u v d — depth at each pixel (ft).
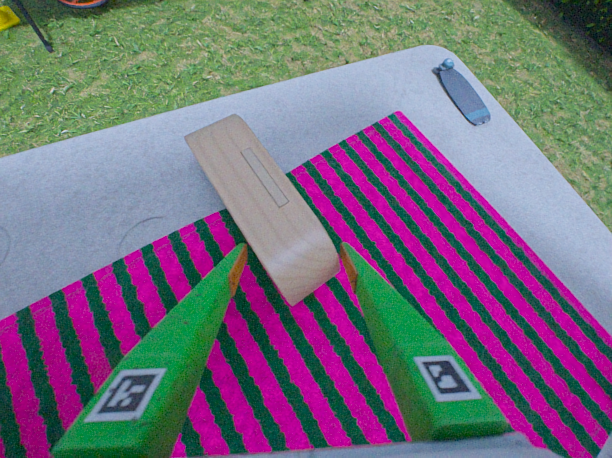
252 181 0.465
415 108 0.922
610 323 0.688
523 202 0.810
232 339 0.592
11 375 0.532
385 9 5.140
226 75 4.093
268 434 0.532
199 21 4.532
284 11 4.858
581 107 4.544
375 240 0.710
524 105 4.437
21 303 0.594
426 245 0.716
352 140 0.830
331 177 0.773
